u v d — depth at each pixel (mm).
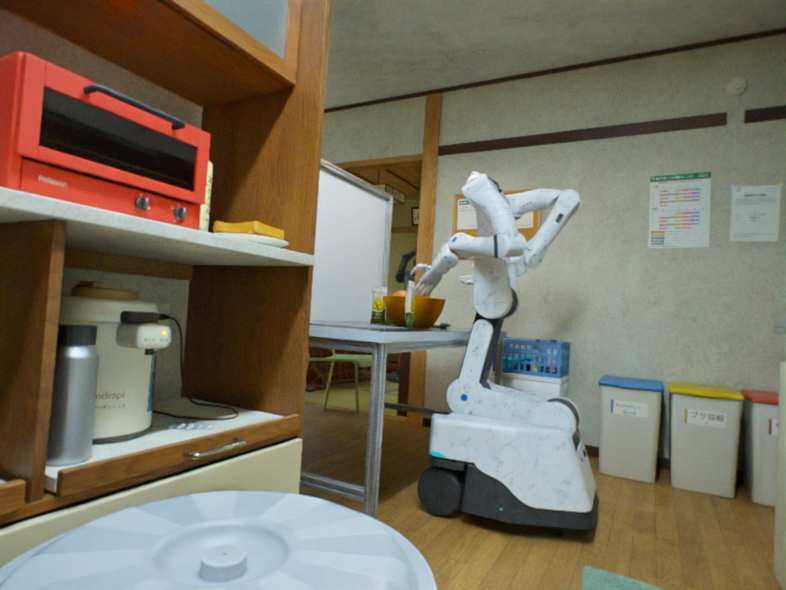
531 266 2207
